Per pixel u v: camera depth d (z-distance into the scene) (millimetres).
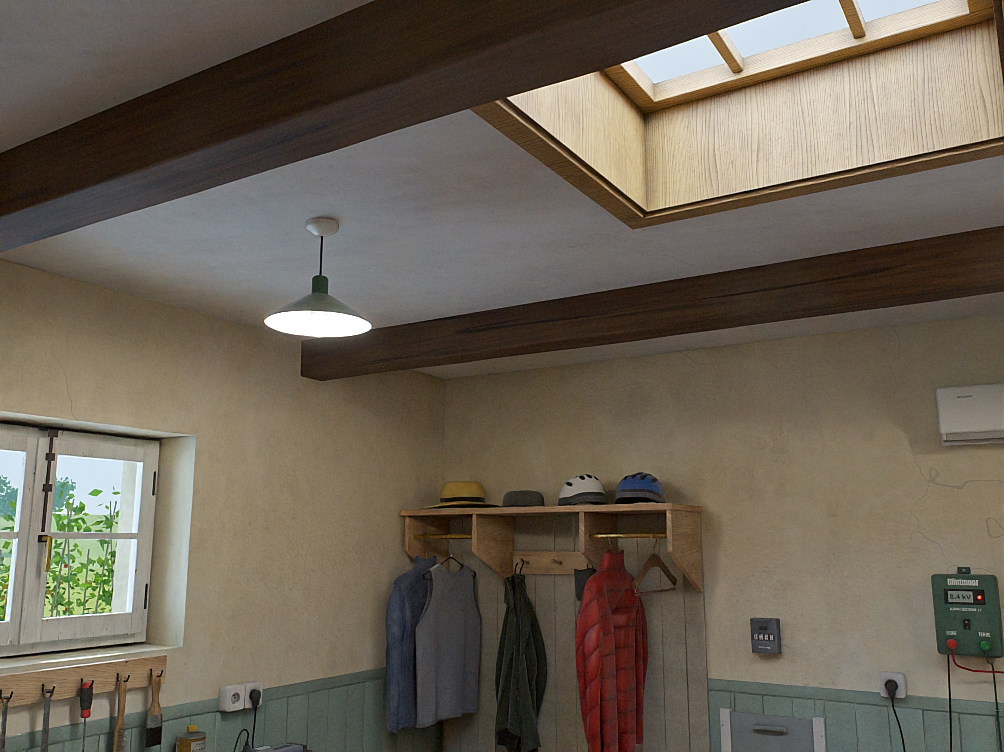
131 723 2801
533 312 3044
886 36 1893
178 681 2970
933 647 3140
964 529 3146
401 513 4012
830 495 3399
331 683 3566
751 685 3439
